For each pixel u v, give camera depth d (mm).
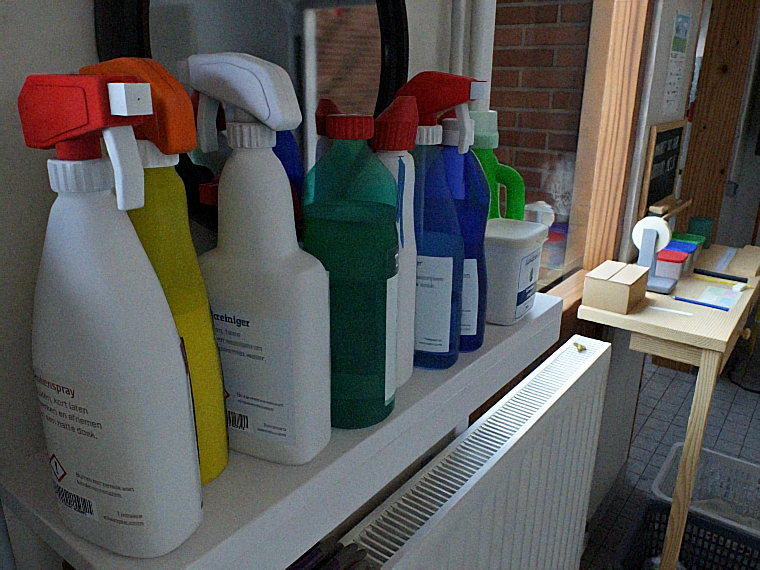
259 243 435
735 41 2976
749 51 2952
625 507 2410
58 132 324
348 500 516
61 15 444
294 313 437
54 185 332
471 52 870
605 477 2280
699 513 1972
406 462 584
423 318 622
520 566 1229
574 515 1510
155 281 362
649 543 2224
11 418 474
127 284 343
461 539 948
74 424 363
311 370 460
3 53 419
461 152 571
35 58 436
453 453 1034
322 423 488
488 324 762
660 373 3506
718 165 3155
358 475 520
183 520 392
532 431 1115
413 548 823
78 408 357
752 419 3043
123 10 445
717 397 3249
